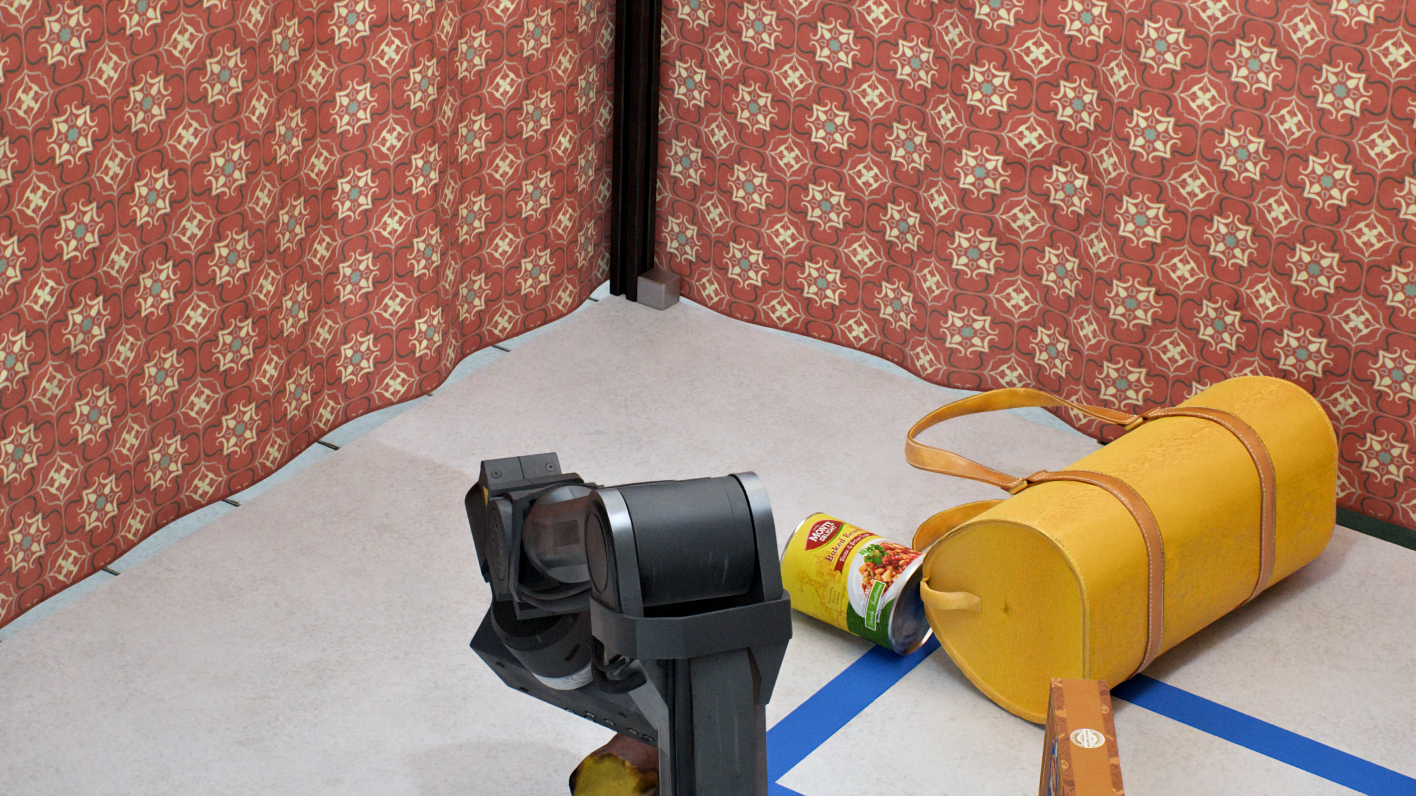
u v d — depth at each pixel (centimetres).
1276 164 224.6
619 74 254.0
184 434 223.9
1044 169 238.3
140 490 221.4
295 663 209.1
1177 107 227.4
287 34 220.0
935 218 244.7
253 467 230.9
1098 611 199.0
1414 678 212.0
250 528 225.7
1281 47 220.8
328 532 225.5
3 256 201.6
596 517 141.4
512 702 205.6
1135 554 201.6
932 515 230.8
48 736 200.2
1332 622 218.5
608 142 260.3
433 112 236.0
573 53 249.8
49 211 204.1
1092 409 222.0
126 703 204.0
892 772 199.5
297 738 200.9
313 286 232.0
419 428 240.8
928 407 246.9
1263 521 213.0
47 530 213.6
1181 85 226.4
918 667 211.2
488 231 249.1
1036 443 241.9
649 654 137.9
